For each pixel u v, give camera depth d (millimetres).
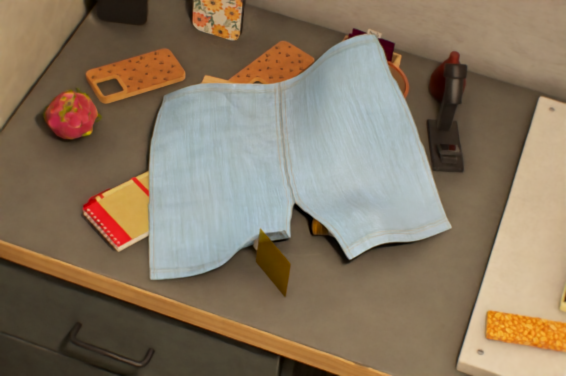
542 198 1896
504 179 1951
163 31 2111
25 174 1863
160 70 2028
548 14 1988
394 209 1836
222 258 1763
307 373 2022
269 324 1719
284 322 1723
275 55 2079
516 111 2060
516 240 1833
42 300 1871
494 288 1767
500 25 2034
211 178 1856
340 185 1847
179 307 1734
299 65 2068
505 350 1695
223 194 1845
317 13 2147
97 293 1808
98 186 1860
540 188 1910
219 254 1780
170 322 1796
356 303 1758
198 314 1730
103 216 1807
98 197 1831
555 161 1953
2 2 1850
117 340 1877
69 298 1842
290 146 1877
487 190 1931
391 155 1860
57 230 1796
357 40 1892
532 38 2031
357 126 1829
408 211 1850
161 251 1781
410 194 1866
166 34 2107
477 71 2116
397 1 2072
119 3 2084
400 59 2057
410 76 2093
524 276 1788
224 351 1800
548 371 1678
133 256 1777
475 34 2064
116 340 1878
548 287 1778
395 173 1867
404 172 1870
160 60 2044
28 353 1993
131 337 1858
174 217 1816
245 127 1906
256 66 2056
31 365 2016
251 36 2124
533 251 1822
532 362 1686
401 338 1724
